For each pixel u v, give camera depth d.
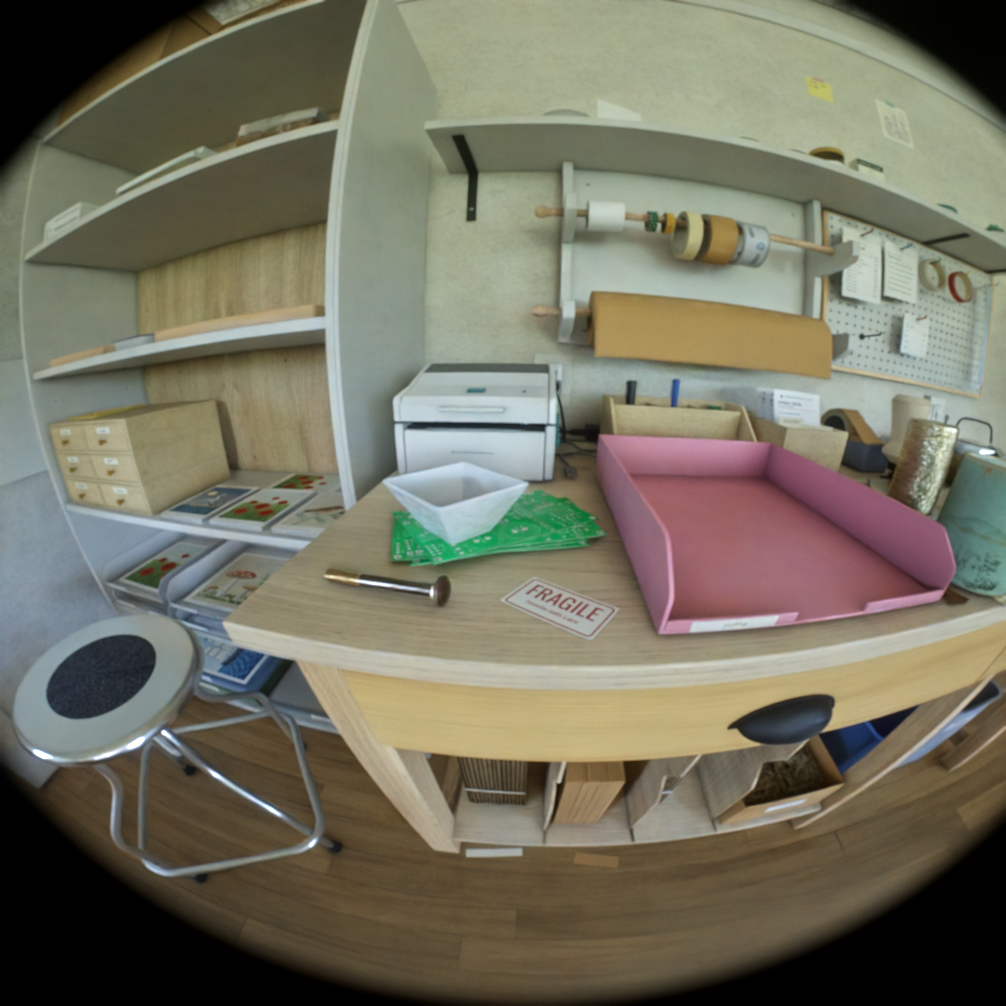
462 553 0.290
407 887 0.410
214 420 0.722
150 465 0.550
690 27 0.409
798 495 0.418
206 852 0.362
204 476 0.701
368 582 0.244
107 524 0.679
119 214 0.354
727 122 0.523
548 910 0.375
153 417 0.549
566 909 0.377
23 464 0.505
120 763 0.489
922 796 0.431
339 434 0.456
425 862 0.477
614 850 0.515
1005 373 0.654
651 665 0.186
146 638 0.413
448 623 0.221
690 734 0.232
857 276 0.576
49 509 0.585
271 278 0.685
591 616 0.231
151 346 0.425
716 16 0.380
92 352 0.461
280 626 0.201
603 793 0.435
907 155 0.473
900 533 0.251
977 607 0.181
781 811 0.455
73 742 0.197
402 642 0.201
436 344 0.751
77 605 0.633
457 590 0.257
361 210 0.396
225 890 0.290
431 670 0.192
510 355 0.755
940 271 0.541
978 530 0.194
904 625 0.185
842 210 0.544
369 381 0.510
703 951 0.240
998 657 0.217
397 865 0.460
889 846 0.341
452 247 0.675
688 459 0.502
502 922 0.346
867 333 0.658
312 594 0.238
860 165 0.440
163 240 0.525
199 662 0.406
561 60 0.485
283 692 0.784
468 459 0.477
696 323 0.562
